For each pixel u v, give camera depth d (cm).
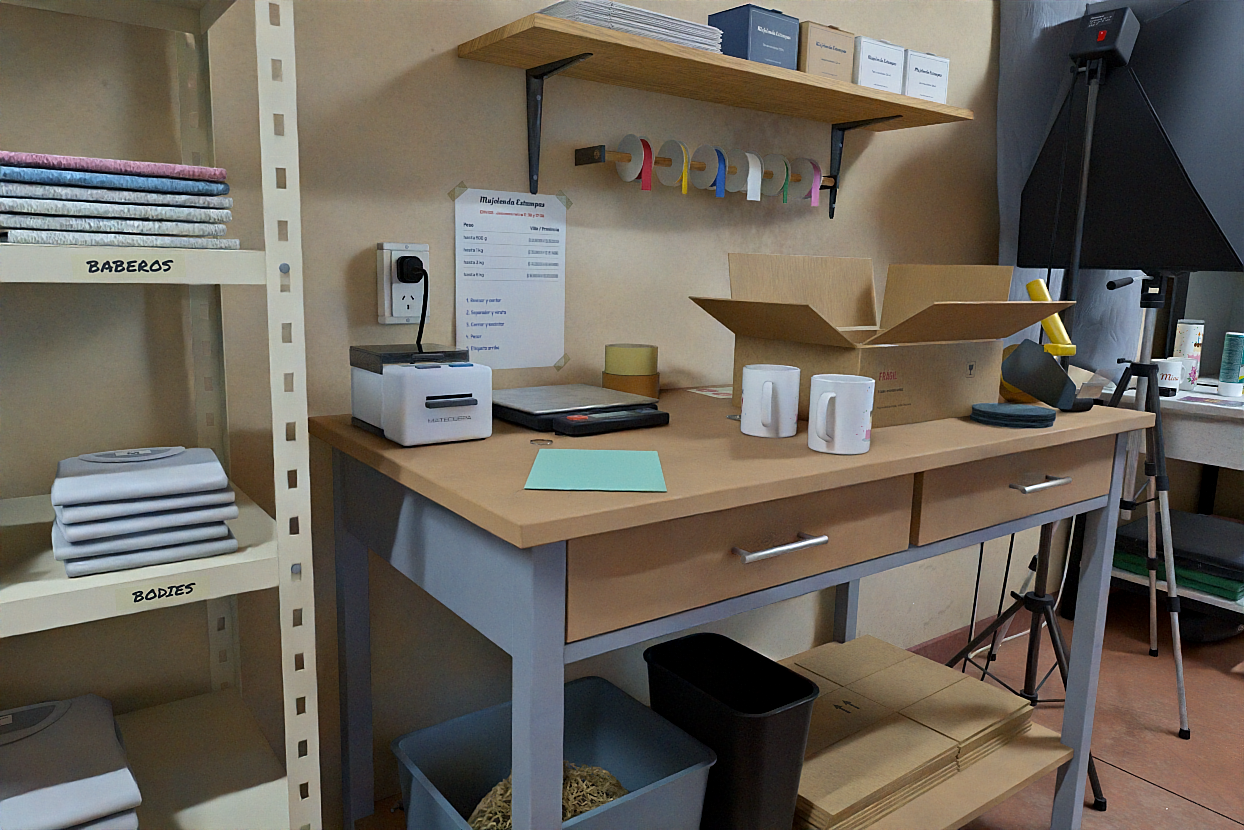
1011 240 222.0
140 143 112.9
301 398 88.5
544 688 87.2
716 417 139.1
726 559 100.3
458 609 100.2
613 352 152.0
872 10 190.9
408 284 133.7
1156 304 218.6
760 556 98.5
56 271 74.8
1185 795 185.6
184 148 114.0
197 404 119.4
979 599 253.9
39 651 114.5
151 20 109.6
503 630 91.4
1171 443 255.7
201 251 81.3
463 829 106.2
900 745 154.6
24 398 109.5
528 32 120.6
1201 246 185.1
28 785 87.7
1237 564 242.9
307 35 123.1
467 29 136.8
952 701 171.1
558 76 147.5
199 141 114.9
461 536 98.0
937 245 217.2
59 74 106.8
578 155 150.1
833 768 146.9
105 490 82.3
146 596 82.8
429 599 147.4
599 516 84.4
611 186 157.1
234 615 124.8
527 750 87.8
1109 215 194.5
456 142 138.5
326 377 131.7
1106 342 239.7
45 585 80.1
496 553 91.4
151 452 97.1
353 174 129.6
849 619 208.5
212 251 81.9
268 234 84.3
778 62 152.3
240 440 125.7
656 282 166.4
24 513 102.1
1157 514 291.0
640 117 158.7
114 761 92.5
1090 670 161.8
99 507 82.3
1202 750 203.7
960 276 157.7
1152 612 249.5
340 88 126.8
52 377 111.0
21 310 108.0
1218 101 179.1
